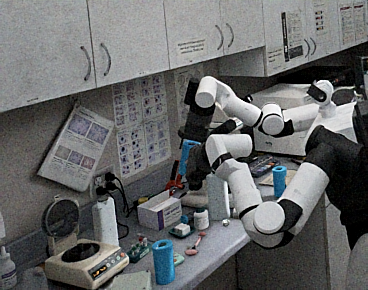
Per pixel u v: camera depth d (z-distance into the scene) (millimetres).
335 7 3262
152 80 2264
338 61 4051
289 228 1184
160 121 2303
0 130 1664
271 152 2644
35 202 1767
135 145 2170
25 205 1735
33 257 1735
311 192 1261
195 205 1894
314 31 2993
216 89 1734
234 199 1260
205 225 1885
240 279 2780
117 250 1619
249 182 1284
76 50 1561
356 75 3917
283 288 2639
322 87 1555
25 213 1735
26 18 1421
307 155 1350
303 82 3037
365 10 3726
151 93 2256
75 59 1558
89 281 1499
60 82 1511
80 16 1576
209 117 1731
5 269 1566
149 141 2242
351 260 1562
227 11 2245
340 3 3333
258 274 2712
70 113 1875
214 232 1854
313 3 2986
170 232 1844
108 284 1562
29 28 1428
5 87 1365
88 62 1568
